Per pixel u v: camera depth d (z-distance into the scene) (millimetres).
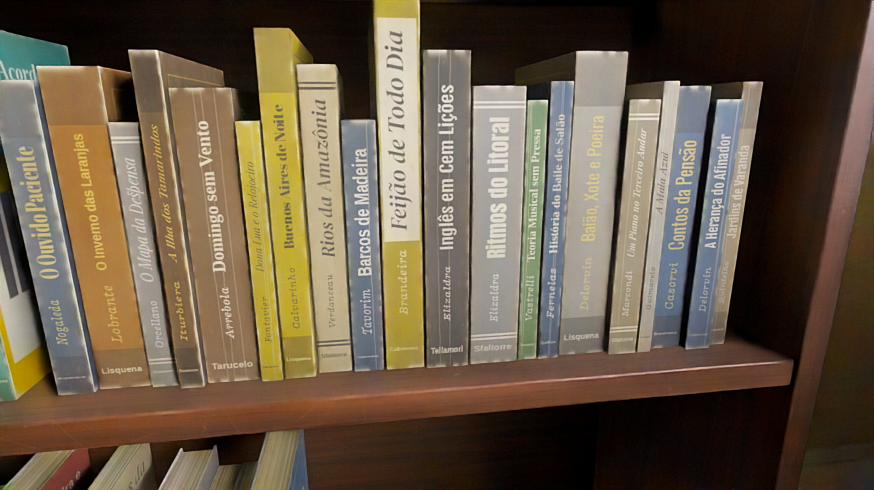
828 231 352
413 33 315
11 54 345
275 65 306
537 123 341
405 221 344
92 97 301
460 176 340
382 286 367
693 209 375
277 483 458
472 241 354
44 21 501
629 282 378
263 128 314
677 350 398
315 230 340
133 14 511
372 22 330
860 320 772
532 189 352
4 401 333
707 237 377
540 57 579
